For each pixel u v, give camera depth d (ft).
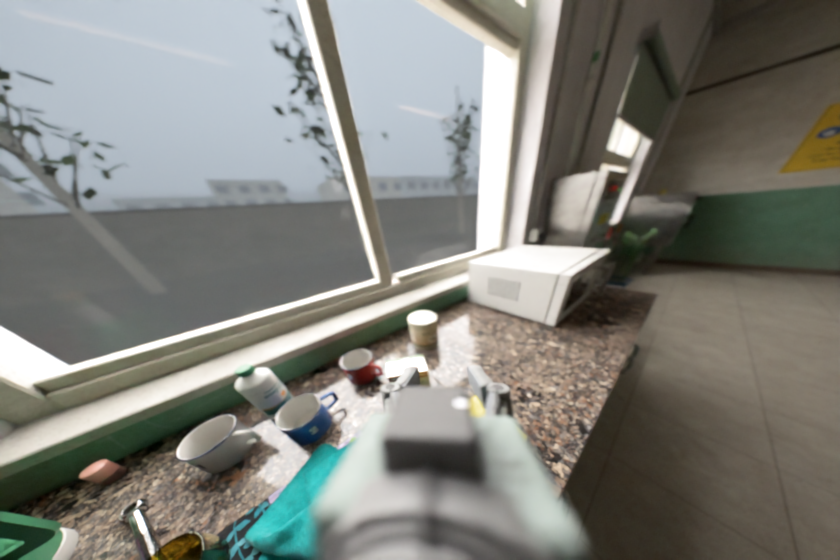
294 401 1.438
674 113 7.530
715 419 3.114
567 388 1.533
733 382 3.661
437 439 0.196
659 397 3.531
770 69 6.301
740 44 6.478
